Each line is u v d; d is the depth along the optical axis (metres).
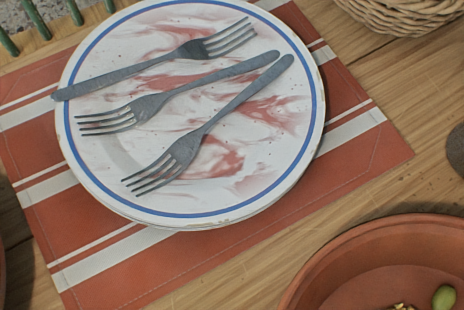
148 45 0.488
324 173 0.458
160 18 0.492
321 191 0.450
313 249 0.432
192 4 0.497
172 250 0.427
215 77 0.463
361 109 0.486
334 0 0.537
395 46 0.520
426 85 0.501
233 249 0.428
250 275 0.422
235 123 0.458
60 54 0.507
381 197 0.452
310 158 0.428
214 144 0.449
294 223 0.440
